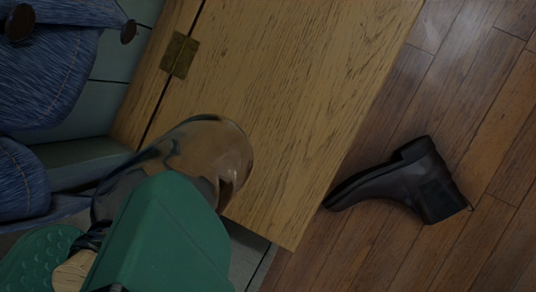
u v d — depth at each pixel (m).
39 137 0.592
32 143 0.585
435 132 1.125
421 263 1.157
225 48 0.724
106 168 0.916
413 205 1.086
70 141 0.666
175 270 0.111
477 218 1.124
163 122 0.752
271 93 0.717
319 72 0.701
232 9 0.717
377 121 1.148
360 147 1.160
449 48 1.104
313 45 0.699
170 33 0.738
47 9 0.231
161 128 0.754
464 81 1.104
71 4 0.254
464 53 1.099
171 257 0.111
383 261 1.173
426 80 1.119
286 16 0.703
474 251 1.132
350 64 0.692
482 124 1.104
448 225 1.137
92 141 0.710
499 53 1.085
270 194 0.730
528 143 1.090
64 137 0.649
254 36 0.714
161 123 0.753
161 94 0.751
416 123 1.131
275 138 0.721
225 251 0.140
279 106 0.716
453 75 1.107
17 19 0.205
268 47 0.712
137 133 0.762
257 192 0.734
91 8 0.274
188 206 0.132
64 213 0.307
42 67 0.236
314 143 0.711
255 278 0.802
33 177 0.255
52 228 0.146
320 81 0.702
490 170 1.110
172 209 0.124
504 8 1.075
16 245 0.138
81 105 0.650
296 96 0.710
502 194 1.109
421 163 1.069
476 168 1.115
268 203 0.732
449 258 1.144
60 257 0.143
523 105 1.085
